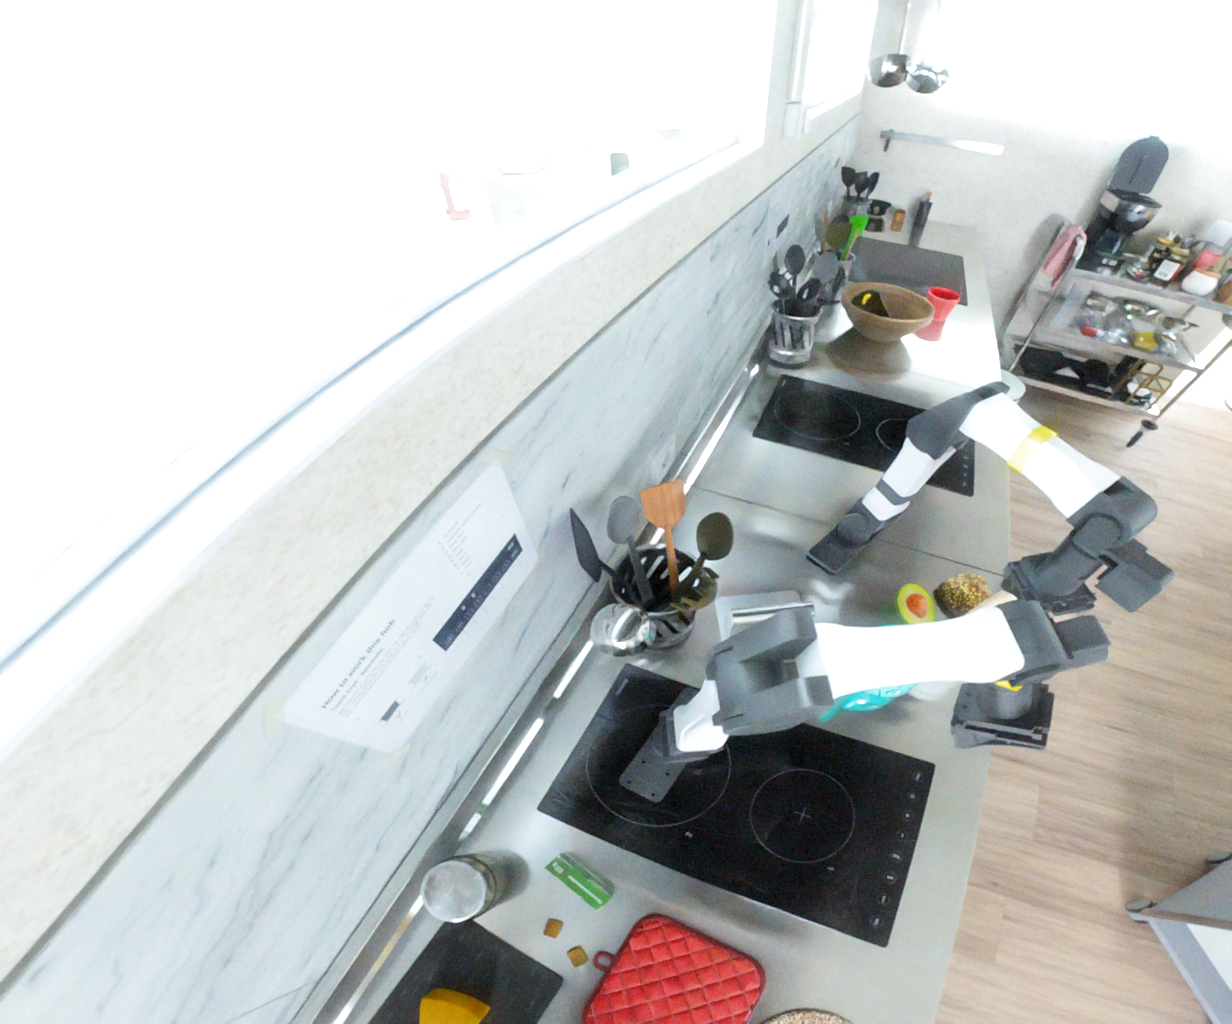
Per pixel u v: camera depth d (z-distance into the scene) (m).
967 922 1.044
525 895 0.593
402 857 0.551
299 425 0.297
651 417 0.796
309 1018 0.425
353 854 0.445
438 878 0.516
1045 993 0.902
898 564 0.923
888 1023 0.452
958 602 0.825
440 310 0.385
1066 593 0.555
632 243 0.539
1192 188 1.613
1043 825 1.180
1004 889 1.084
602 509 0.750
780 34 0.693
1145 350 1.874
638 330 0.626
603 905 0.538
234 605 0.264
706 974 0.506
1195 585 1.642
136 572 0.225
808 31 0.829
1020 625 0.383
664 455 0.899
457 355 0.368
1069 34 3.779
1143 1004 0.844
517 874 0.613
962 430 0.587
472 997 0.498
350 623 0.351
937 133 1.948
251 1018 0.358
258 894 0.329
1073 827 1.161
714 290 0.852
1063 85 4.160
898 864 0.578
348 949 0.478
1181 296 1.606
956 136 1.921
